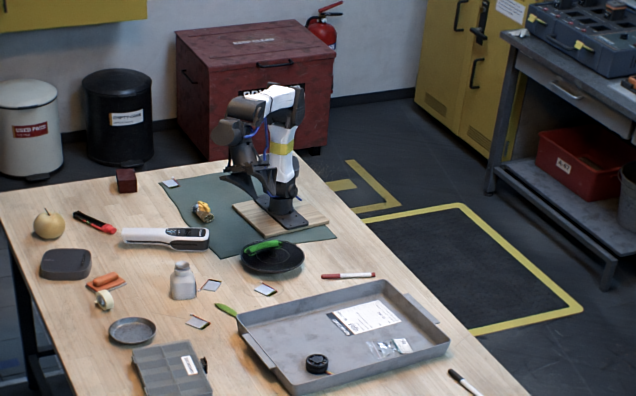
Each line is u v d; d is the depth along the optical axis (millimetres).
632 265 4383
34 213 3036
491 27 4696
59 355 2503
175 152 5047
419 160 5093
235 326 2625
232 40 4807
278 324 2634
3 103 4521
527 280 4246
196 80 4749
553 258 4401
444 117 5231
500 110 4564
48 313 2634
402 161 5076
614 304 4136
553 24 4180
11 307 3937
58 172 4828
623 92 3855
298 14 5142
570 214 4361
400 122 5442
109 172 4850
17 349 3728
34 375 3398
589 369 3783
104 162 4887
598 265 4371
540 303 4111
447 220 4618
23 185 4712
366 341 2592
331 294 2692
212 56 4627
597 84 3934
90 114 4774
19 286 3275
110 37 4836
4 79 4759
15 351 3719
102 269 2810
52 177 4786
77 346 2528
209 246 2925
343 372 2417
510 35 4324
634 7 4298
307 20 5064
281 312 2645
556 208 4759
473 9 4784
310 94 4834
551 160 4604
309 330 2619
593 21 4204
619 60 3934
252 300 2722
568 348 3882
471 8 4807
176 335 2583
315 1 5136
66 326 2593
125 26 4832
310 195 3199
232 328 2617
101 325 2603
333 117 5456
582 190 4459
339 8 5211
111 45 4861
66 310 2648
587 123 4909
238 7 4995
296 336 2596
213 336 2586
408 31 5451
